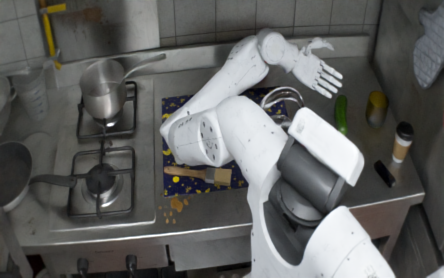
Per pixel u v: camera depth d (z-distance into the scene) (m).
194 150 0.941
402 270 1.503
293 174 0.707
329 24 1.611
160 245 1.250
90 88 1.471
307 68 1.319
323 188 0.679
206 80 1.588
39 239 1.177
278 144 0.766
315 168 0.694
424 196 1.327
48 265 1.278
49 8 1.328
